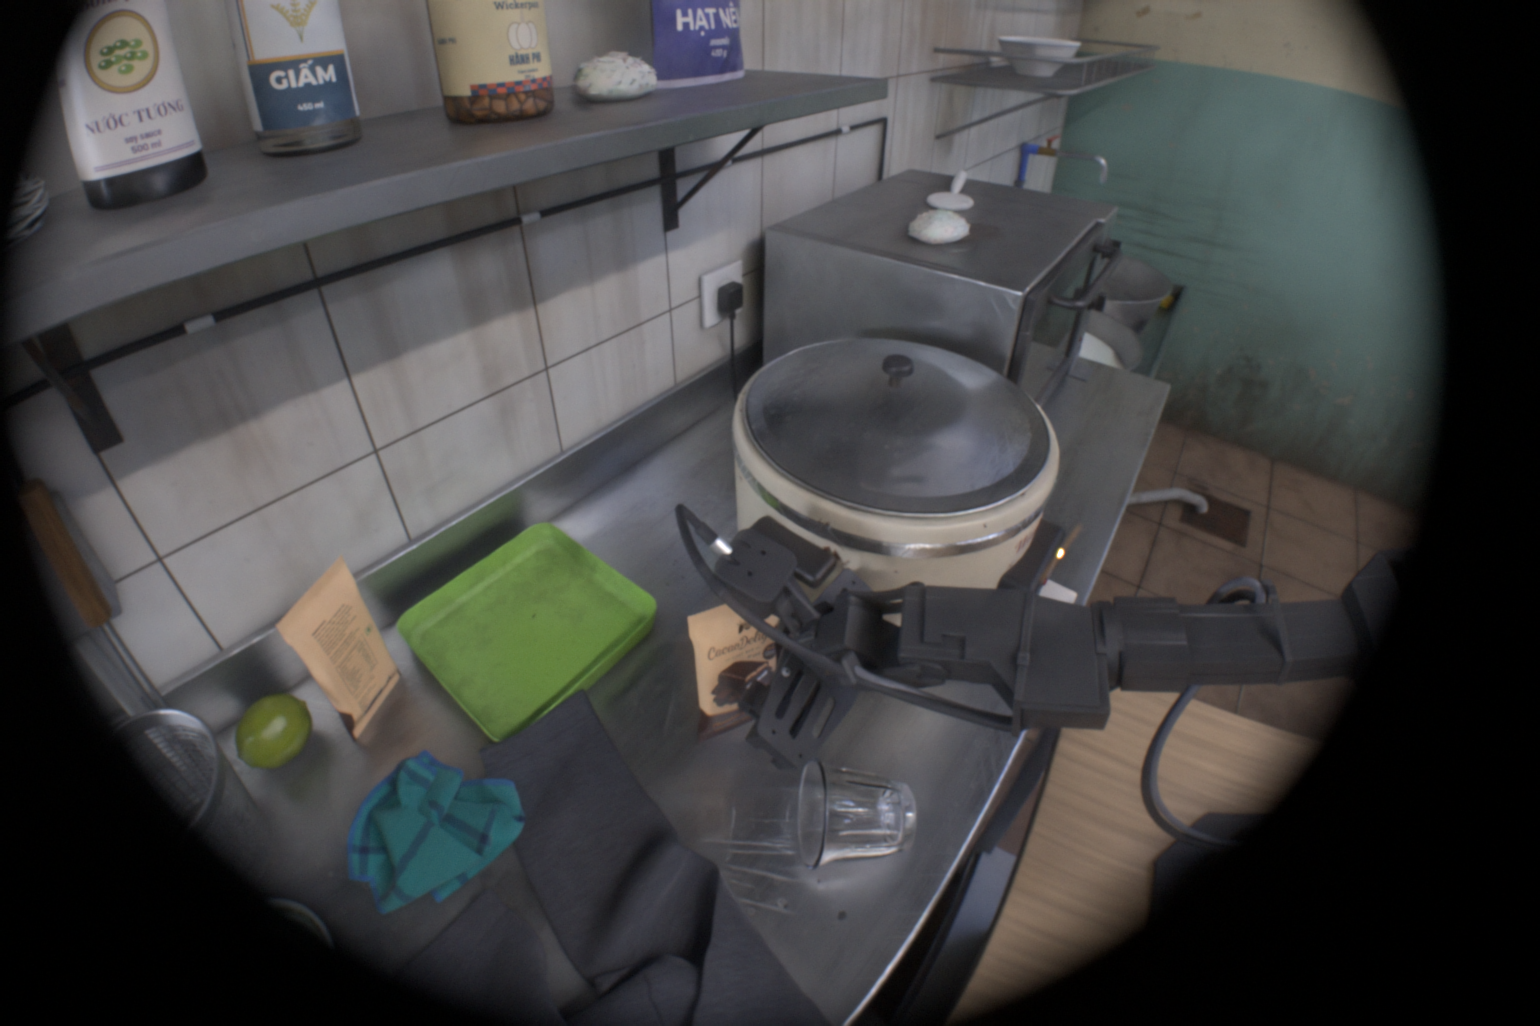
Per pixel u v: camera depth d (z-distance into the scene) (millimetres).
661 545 739
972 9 1274
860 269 804
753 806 482
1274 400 1947
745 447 572
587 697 556
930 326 768
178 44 372
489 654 608
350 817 461
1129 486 802
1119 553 1690
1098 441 889
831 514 500
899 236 837
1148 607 325
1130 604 331
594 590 680
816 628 412
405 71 499
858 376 615
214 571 494
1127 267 1899
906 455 524
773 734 393
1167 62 1813
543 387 721
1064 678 306
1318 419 1864
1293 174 1689
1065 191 2182
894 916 404
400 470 612
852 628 386
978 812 468
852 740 530
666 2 544
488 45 396
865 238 833
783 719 402
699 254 856
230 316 446
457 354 623
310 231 275
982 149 1554
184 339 433
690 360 915
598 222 707
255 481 504
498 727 541
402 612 647
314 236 277
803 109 532
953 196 973
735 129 474
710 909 411
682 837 461
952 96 1323
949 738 526
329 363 527
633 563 716
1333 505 1775
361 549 602
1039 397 896
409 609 622
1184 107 1830
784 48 856
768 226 886
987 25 1357
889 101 1122
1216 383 2063
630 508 795
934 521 484
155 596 457
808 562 505
